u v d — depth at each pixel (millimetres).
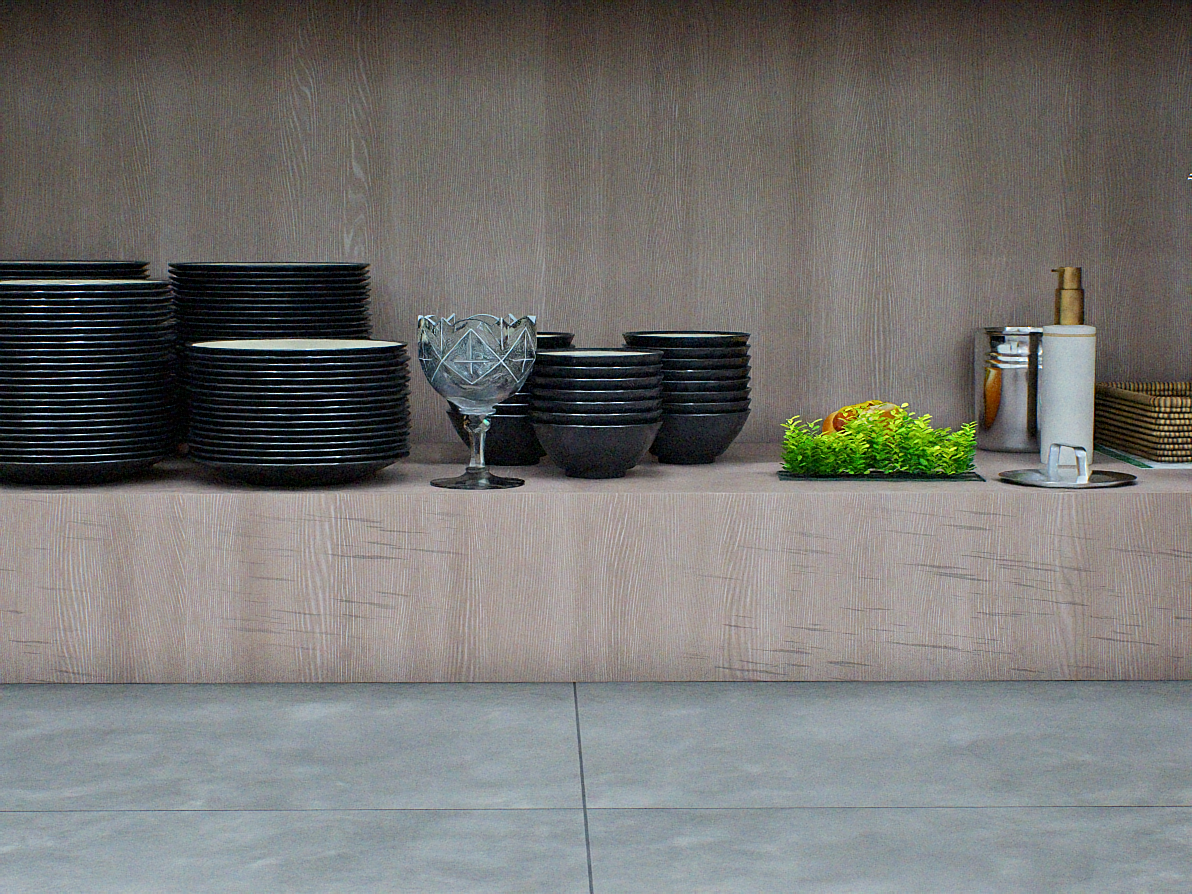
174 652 2214
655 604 2221
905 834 1674
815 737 1989
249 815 1725
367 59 2679
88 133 2680
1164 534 2226
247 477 2252
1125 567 2228
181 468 2425
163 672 2215
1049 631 2232
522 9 2678
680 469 2423
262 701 2134
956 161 2706
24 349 2205
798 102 2696
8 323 2204
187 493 2203
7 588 2204
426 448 2643
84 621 2209
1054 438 2472
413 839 1659
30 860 1603
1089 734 2002
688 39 2686
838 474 2378
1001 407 2598
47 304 2207
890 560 2222
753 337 2720
